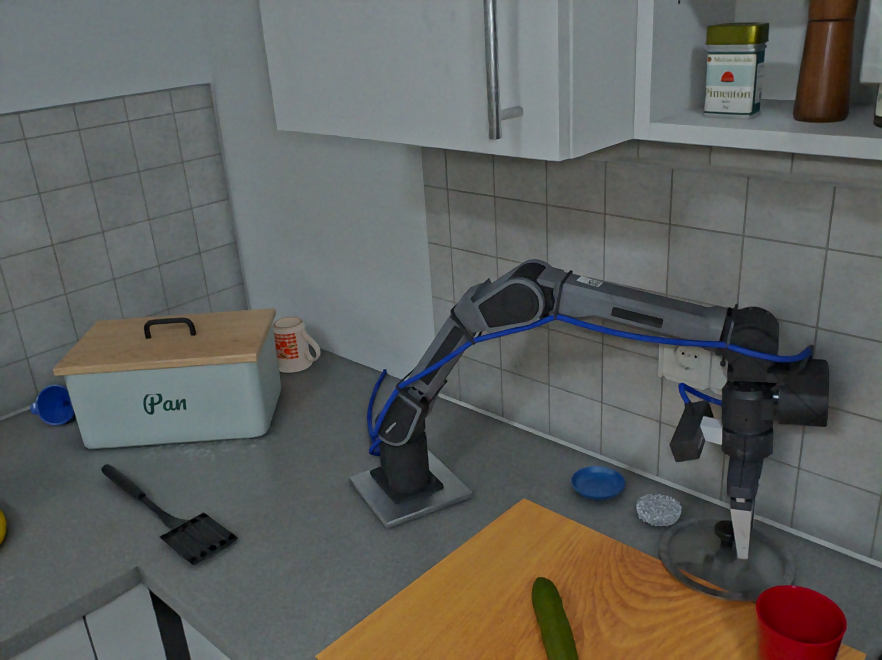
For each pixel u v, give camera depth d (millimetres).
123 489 1279
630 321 977
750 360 929
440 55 823
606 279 1170
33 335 1555
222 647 993
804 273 969
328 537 1150
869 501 1007
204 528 1170
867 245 909
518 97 774
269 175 1681
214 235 1795
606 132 812
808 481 1055
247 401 1387
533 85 757
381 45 876
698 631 941
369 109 922
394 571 1075
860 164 886
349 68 922
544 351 1300
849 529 1038
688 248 1063
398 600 1021
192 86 1677
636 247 1118
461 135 839
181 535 1157
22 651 1068
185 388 1373
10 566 1136
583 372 1258
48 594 1077
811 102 768
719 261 1039
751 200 984
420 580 1052
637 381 1192
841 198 912
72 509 1255
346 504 1221
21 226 1495
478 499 1211
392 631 973
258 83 1603
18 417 1550
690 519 1121
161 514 1218
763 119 806
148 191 1659
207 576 1090
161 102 1637
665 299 984
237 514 1215
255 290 1872
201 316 1521
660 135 827
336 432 1420
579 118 773
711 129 788
